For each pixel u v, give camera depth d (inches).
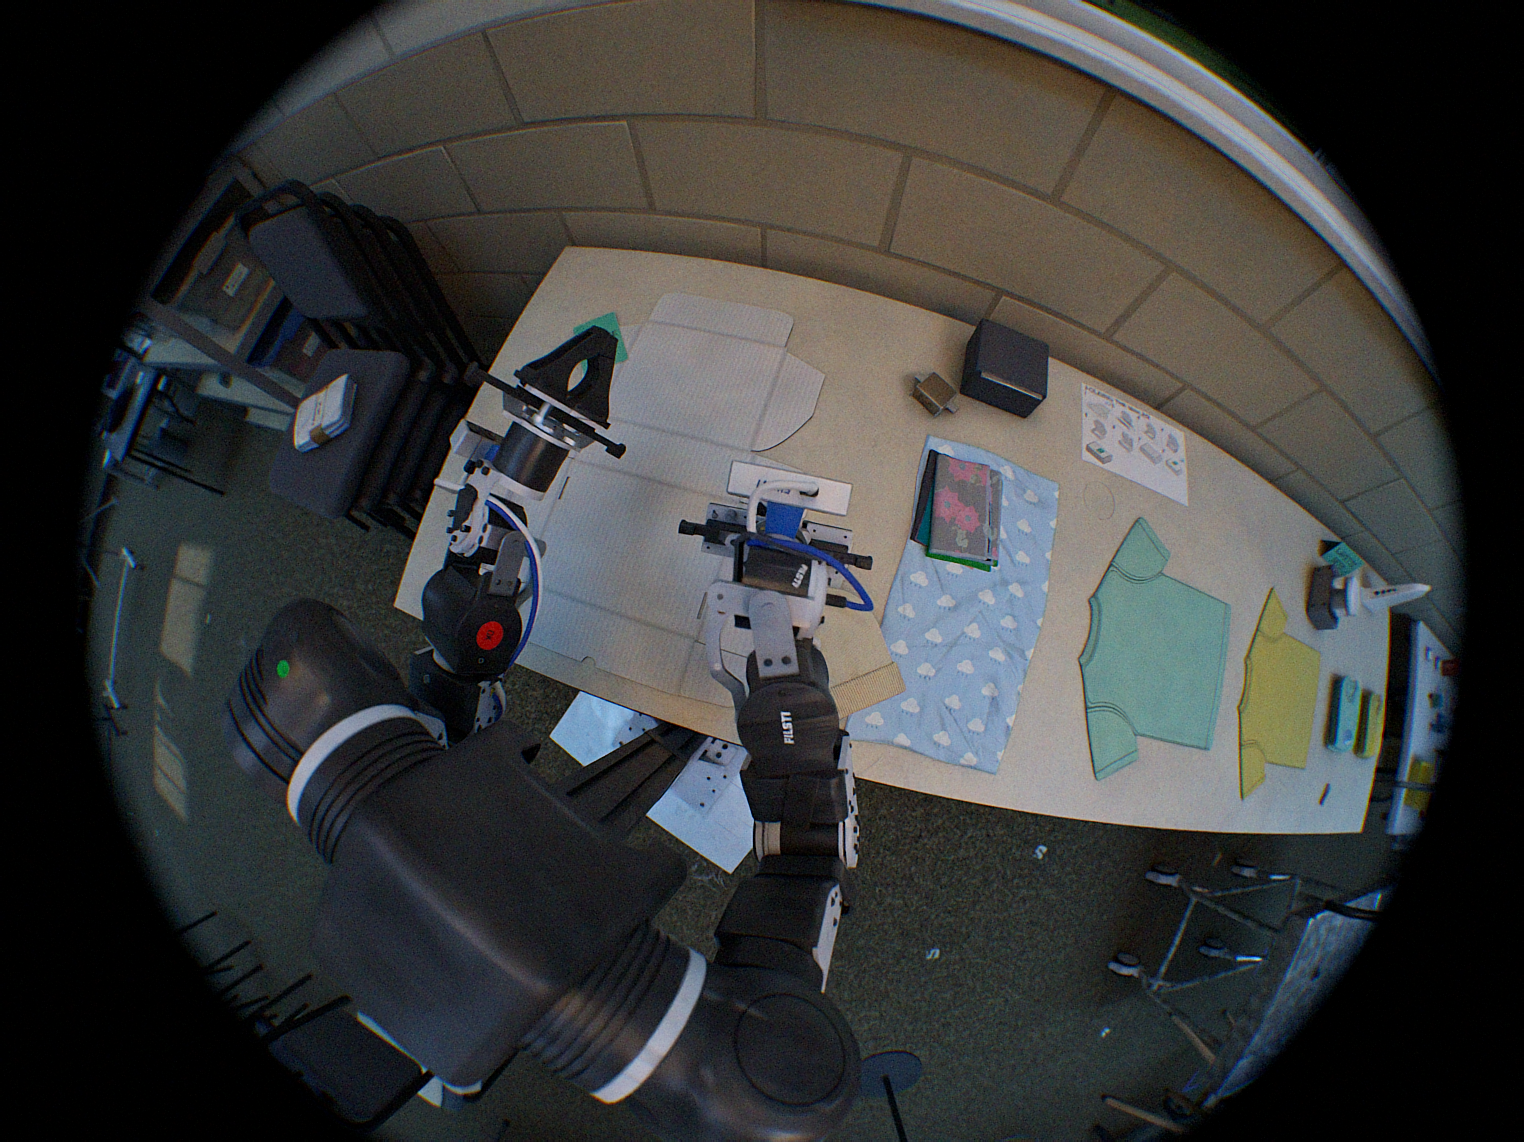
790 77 14.97
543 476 14.21
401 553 55.43
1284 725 22.89
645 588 24.99
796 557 12.36
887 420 26.73
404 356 31.07
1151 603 24.68
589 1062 4.80
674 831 32.67
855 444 26.46
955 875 48.59
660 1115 4.71
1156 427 26.97
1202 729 23.20
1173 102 8.14
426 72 13.10
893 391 27.07
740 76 15.28
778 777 12.80
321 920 4.21
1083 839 48.82
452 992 4.14
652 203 25.62
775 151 19.98
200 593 54.43
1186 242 15.06
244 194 18.31
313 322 27.96
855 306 28.19
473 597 13.72
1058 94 11.39
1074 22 8.79
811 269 29.11
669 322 27.87
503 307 41.25
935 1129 39.60
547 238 30.18
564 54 13.80
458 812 6.17
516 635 15.13
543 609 24.80
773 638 11.29
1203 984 41.97
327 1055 16.39
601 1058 4.81
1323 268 10.17
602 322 27.93
